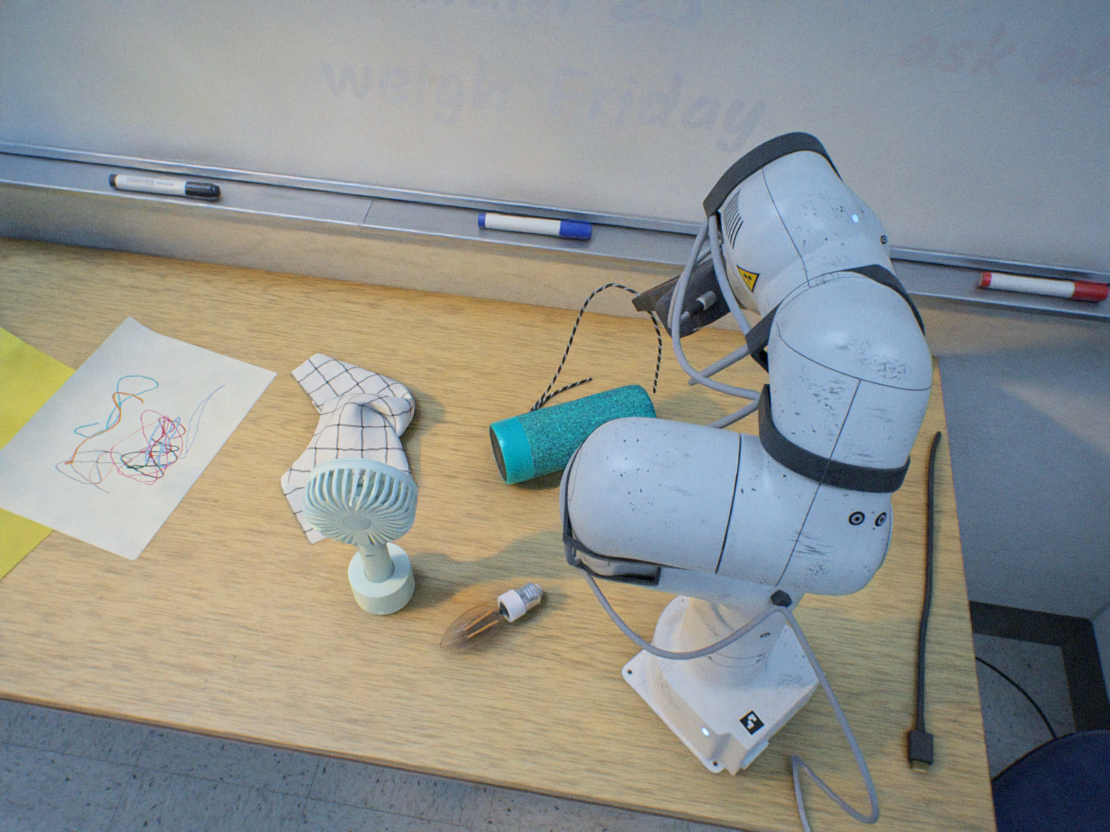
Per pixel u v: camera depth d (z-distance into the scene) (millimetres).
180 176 1116
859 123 916
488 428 1066
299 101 1007
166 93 1029
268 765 1547
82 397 1079
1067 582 1539
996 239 999
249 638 904
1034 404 1213
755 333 506
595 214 1056
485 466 1033
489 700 869
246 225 1193
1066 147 900
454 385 1105
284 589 937
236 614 920
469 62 935
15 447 1022
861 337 426
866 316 431
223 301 1187
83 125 1086
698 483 468
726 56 883
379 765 844
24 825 1485
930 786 826
